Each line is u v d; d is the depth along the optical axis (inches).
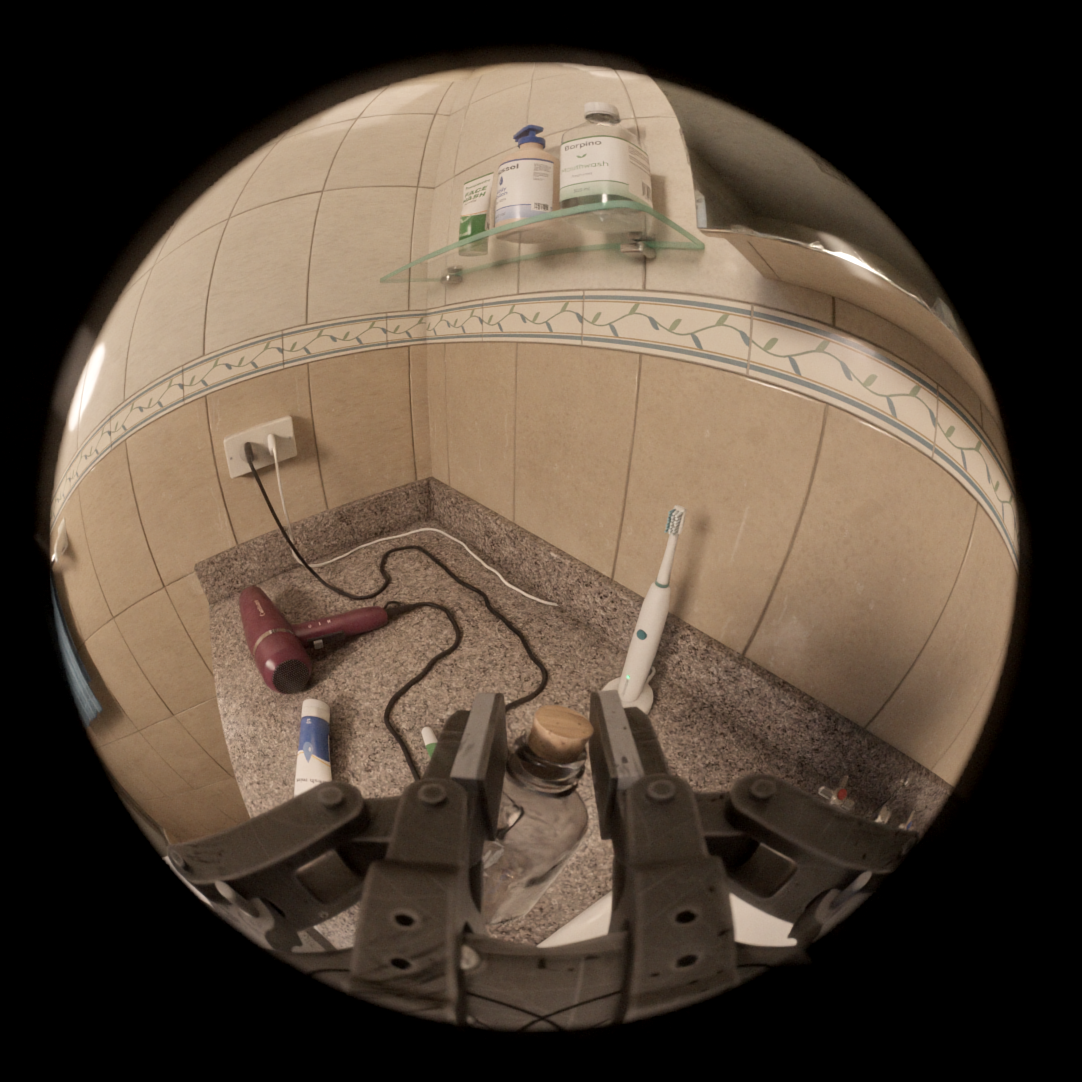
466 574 25.45
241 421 18.43
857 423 8.35
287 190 10.03
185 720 19.82
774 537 12.41
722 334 10.98
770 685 13.29
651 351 13.53
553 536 22.36
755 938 5.79
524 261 16.08
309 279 16.87
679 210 9.25
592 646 20.16
